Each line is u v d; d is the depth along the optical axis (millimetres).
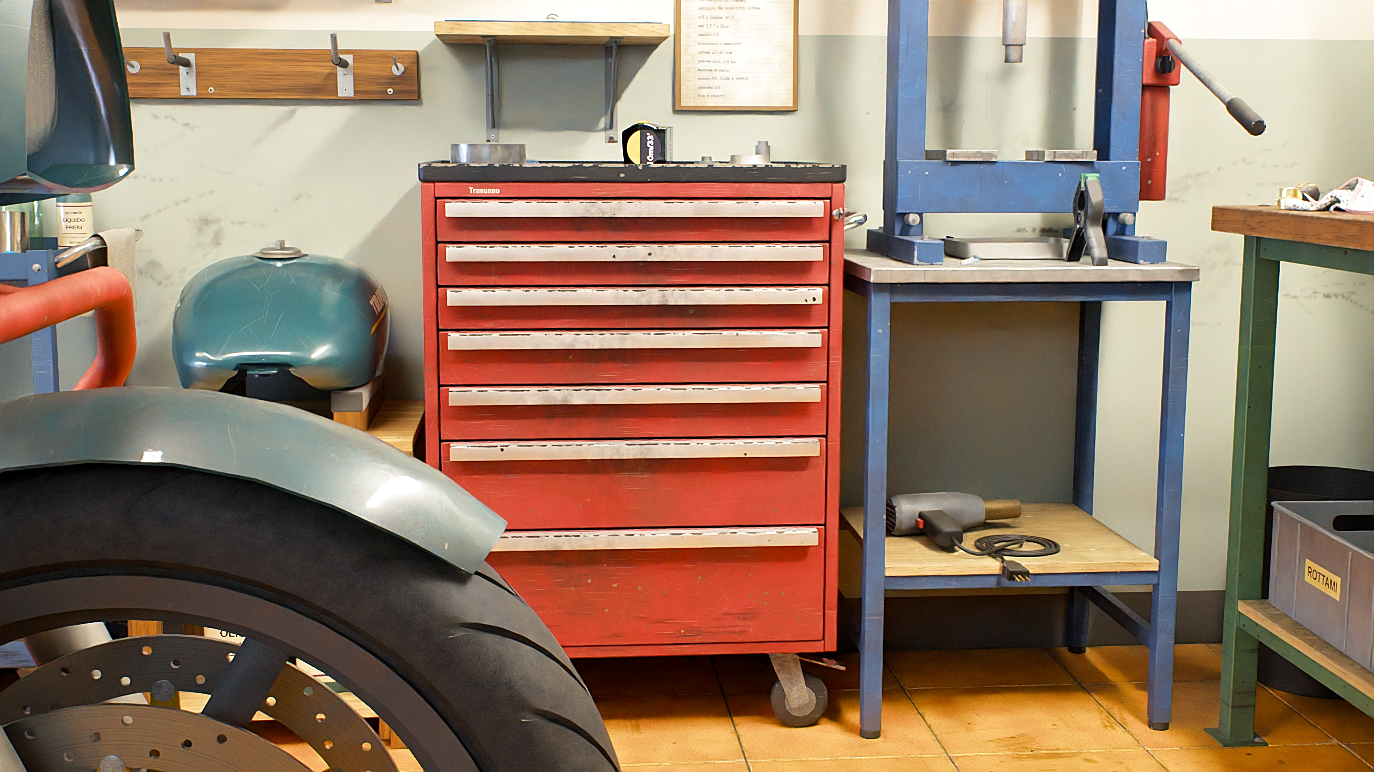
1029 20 3110
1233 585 2741
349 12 2995
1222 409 3257
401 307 3081
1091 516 3115
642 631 2728
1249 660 2751
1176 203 3187
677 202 2605
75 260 2724
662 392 2646
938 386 3197
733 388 2657
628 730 2817
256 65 2974
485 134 3049
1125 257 2799
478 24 2776
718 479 2702
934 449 3215
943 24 3096
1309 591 2549
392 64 2996
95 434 901
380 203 3050
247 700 973
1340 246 2271
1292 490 3205
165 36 2791
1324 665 2432
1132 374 3230
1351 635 2408
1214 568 3304
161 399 934
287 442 924
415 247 3067
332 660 934
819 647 2765
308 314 2613
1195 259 3207
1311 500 2933
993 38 3109
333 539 921
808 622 2752
